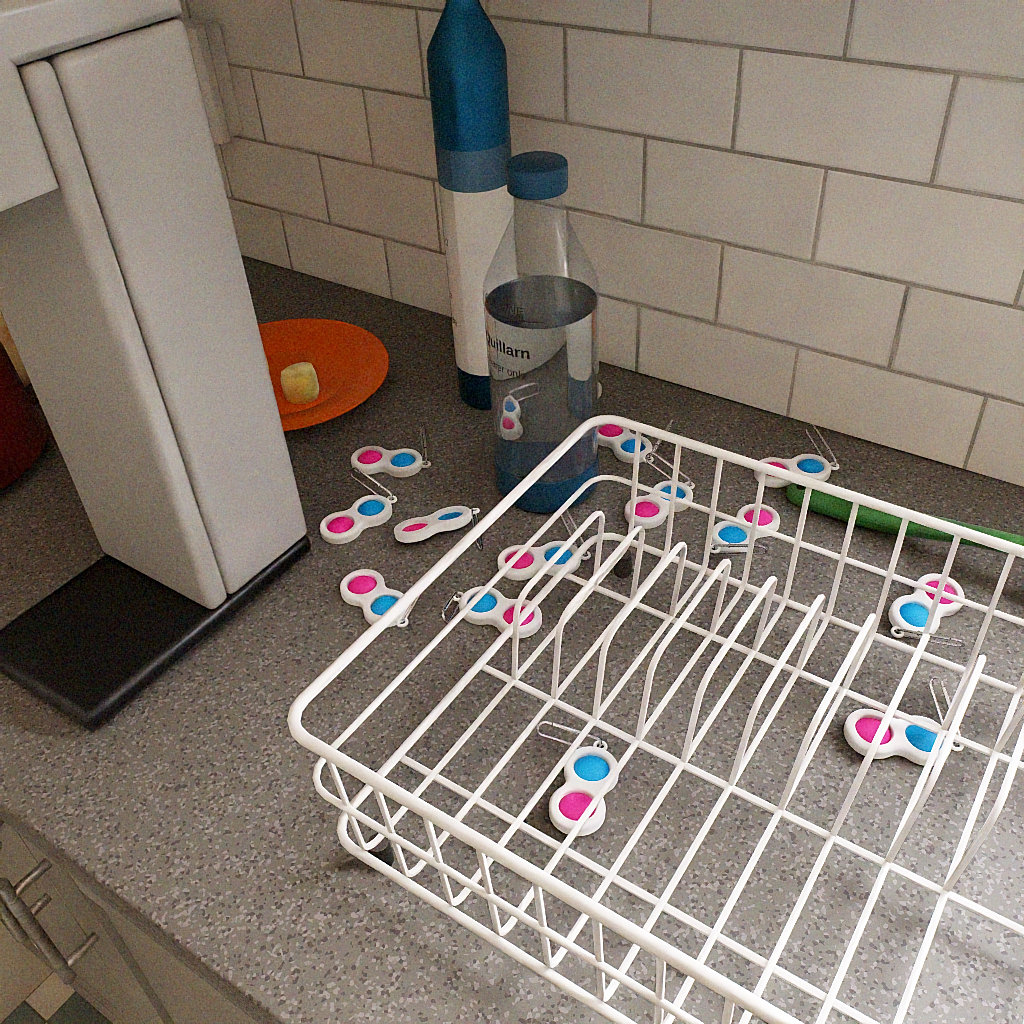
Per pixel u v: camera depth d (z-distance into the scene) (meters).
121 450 0.626
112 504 0.682
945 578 0.591
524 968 0.511
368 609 0.707
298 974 0.514
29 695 0.671
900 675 0.647
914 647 0.665
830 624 0.685
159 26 0.510
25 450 0.847
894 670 0.651
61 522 0.814
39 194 0.486
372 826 0.495
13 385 0.836
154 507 0.646
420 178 0.963
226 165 1.115
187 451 0.621
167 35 0.513
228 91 1.034
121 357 0.560
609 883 0.521
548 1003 0.497
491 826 0.576
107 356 0.567
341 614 0.716
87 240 0.515
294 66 0.974
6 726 0.651
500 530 0.779
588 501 0.801
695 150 0.784
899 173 0.706
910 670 0.524
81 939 1.004
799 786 0.587
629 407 0.902
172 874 0.562
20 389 0.850
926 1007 0.487
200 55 0.992
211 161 0.562
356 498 0.819
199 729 0.641
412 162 0.957
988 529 0.700
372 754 0.619
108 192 0.515
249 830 0.582
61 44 0.469
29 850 0.873
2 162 0.464
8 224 0.546
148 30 0.506
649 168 0.816
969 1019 0.481
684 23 0.732
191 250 0.571
